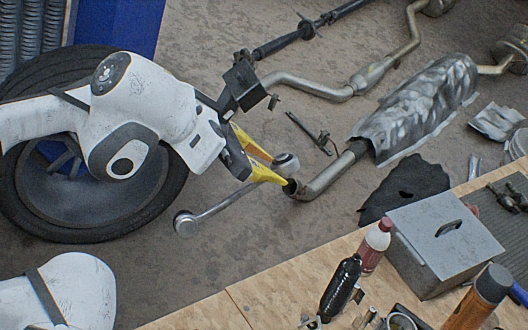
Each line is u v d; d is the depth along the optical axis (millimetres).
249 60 3416
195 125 977
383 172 3293
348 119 3520
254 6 4047
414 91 3627
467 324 1427
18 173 2072
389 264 1593
